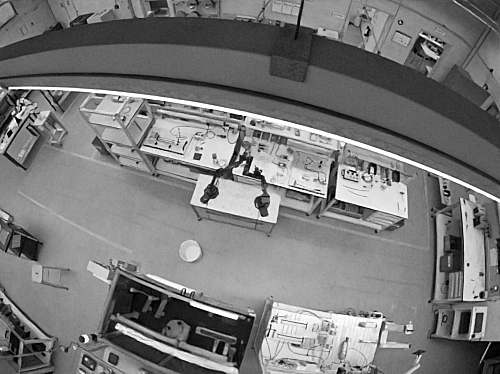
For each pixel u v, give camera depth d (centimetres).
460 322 228.2
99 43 19.0
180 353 228.9
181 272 331.0
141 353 269.7
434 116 16.1
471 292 227.0
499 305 181.8
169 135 332.5
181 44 18.0
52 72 23.8
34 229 340.4
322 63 17.1
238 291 322.2
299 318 226.3
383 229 344.7
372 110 18.6
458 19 280.2
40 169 400.8
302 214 377.8
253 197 311.8
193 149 326.0
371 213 312.4
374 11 508.7
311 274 335.0
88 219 358.9
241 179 326.6
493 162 16.5
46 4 442.9
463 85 303.1
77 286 305.2
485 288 227.7
